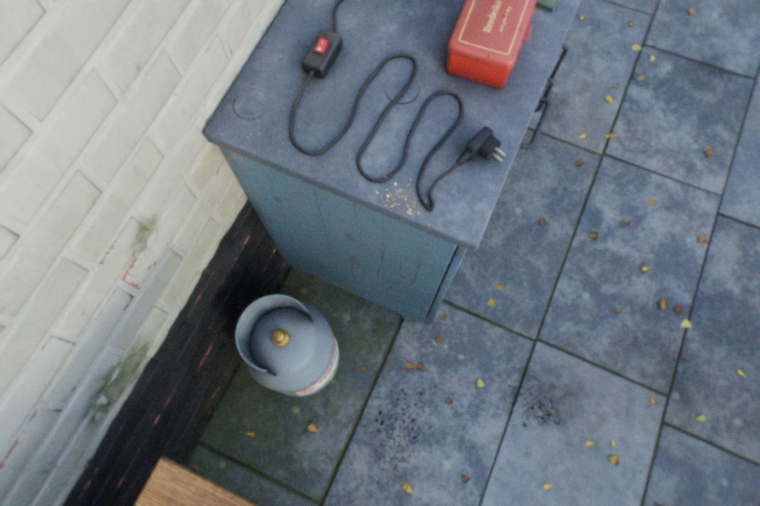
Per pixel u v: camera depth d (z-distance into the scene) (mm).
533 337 1590
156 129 754
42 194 608
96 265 755
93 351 832
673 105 1857
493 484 1456
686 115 1843
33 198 599
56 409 810
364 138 851
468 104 871
